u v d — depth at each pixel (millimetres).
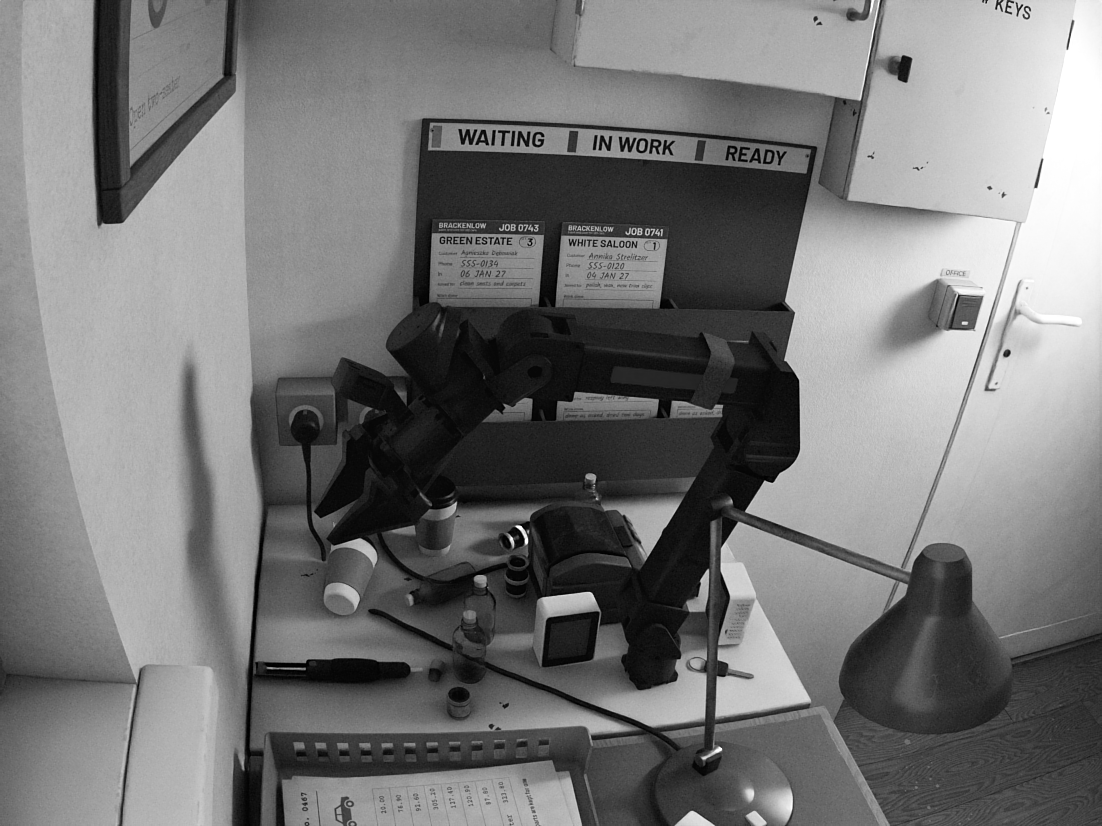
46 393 366
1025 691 2048
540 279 1158
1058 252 1475
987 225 1327
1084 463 1807
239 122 921
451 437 775
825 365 1378
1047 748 1866
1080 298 1548
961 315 1331
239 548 958
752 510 1493
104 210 431
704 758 869
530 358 753
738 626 1081
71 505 400
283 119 970
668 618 955
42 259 345
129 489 506
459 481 1212
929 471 1571
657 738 949
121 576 471
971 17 1042
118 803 388
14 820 347
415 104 1011
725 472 879
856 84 990
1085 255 1498
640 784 884
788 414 834
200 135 709
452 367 753
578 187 1119
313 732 868
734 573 1092
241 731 827
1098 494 1887
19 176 311
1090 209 1446
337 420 1198
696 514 903
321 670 924
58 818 362
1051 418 1693
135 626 489
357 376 716
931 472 1574
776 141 1163
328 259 1079
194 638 665
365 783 807
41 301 347
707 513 788
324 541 1157
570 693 992
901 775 1784
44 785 377
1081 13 1230
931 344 1418
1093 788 1742
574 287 1175
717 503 784
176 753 433
